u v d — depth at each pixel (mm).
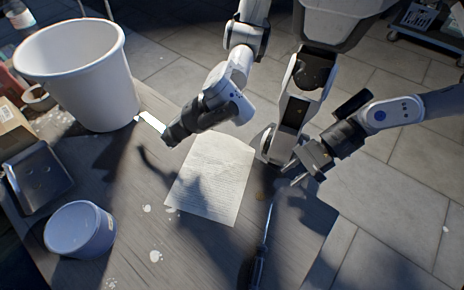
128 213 597
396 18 2515
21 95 817
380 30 2737
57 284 500
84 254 487
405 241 1306
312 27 606
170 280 506
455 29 2253
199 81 2163
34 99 787
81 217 495
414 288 1164
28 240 555
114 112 693
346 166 1609
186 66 2304
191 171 670
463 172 1572
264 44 591
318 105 799
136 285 500
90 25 676
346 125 505
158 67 2298
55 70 690
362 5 505
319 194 1485
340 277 1202
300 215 593
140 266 523
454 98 438
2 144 663
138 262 528
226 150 715
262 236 562
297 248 545
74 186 632
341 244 1301
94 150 717
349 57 2396
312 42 651
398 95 2046
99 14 3010
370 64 2324
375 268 1225
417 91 2079
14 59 547
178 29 2749
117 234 565
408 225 1360
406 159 1640
